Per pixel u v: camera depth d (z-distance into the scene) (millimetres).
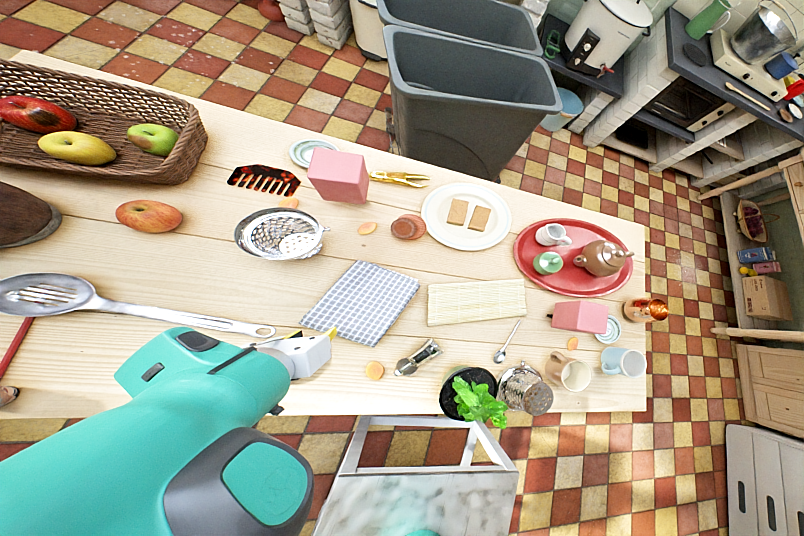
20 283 425
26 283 429
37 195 475
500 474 743
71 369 432
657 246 2151
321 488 1025
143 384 247
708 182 2513
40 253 456
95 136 528
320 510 946
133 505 161
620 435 1542
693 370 1896
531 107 885
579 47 1480
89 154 482
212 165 586
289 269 580
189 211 547
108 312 466
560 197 1926
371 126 1551
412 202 728
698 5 1603
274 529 192
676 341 1918
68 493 147
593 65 1594
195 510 174
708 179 2465
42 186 481
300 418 1062
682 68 1444
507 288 745
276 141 648
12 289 421
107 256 485
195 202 555
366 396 562
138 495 165
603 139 2097
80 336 445
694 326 2032
